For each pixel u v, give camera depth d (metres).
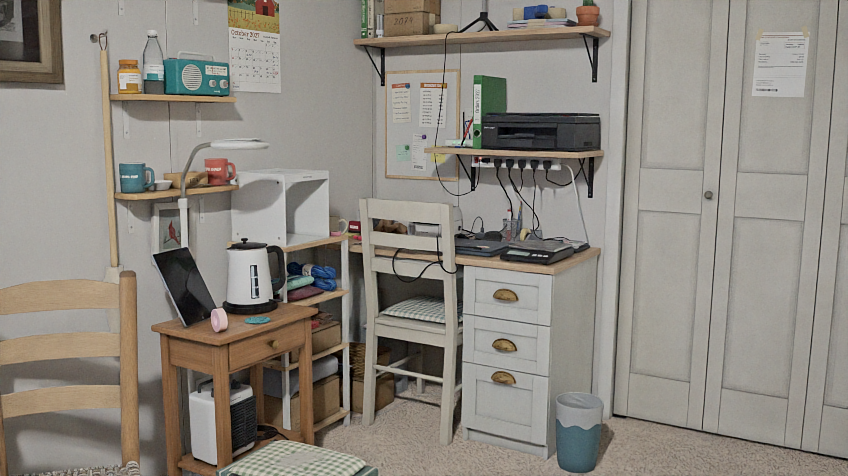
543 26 2.963
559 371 2.870
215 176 2.684
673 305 3.073
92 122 2.341
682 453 2.906
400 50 3.531
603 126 3.088
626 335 3.190
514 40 3.201
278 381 2.909
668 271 3.066
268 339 2.414
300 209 3.005
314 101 3.251
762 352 2.918
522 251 2.834
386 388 3.373
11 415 1.845
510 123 2.939
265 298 2.529
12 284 2.161
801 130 2.747
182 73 2.502
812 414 2.850
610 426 3.166
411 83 3.508
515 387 2.862
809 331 2.819
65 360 2.330
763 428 2.950
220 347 2.239
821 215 2.748
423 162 3.529
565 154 2.841
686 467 2.786
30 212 2.190
